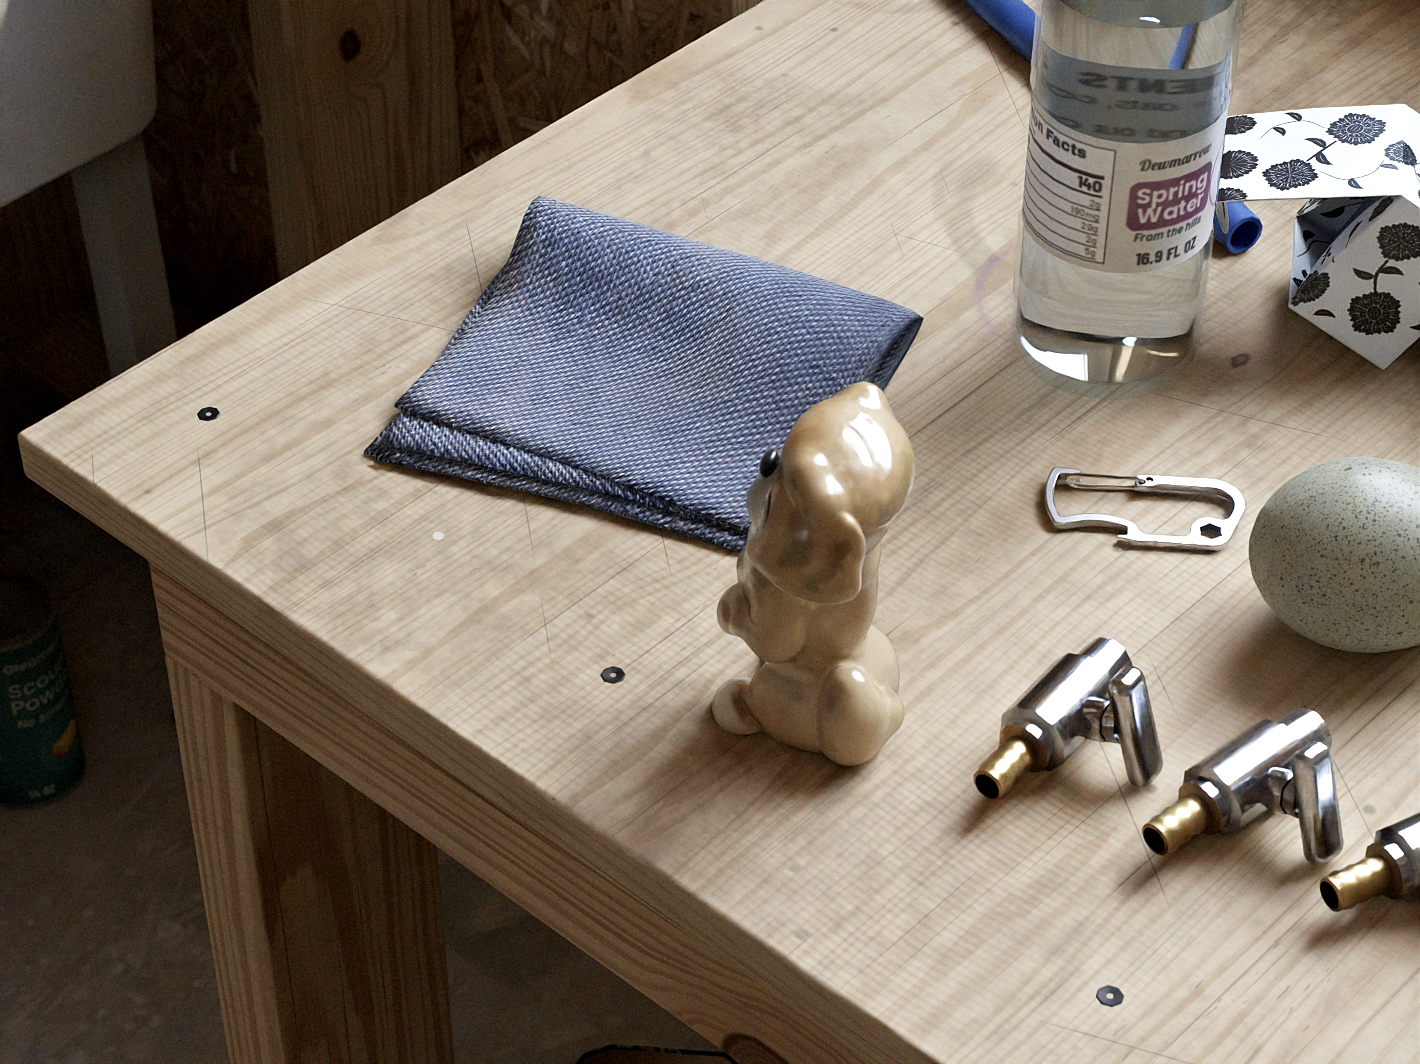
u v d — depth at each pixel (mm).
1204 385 1030
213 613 1043
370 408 1019
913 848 868
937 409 1020
